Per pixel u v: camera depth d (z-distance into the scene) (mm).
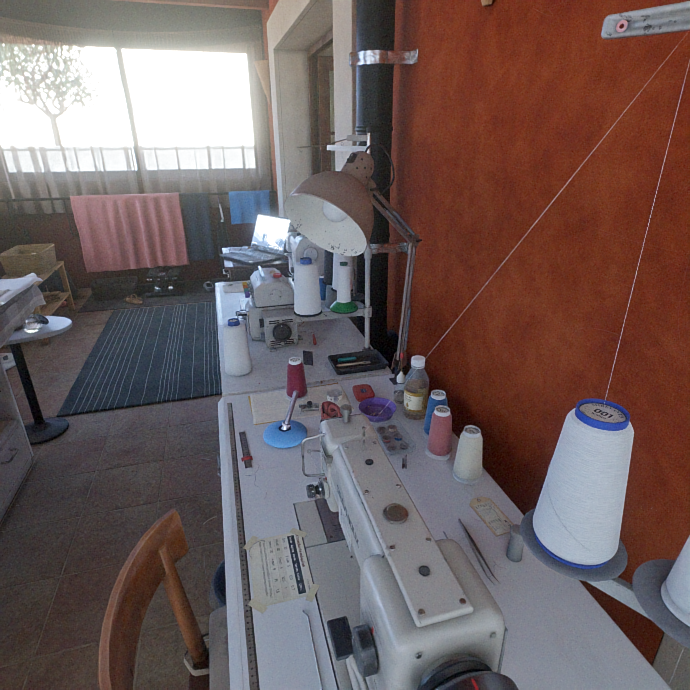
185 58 4462
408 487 998
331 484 783
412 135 1550
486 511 931
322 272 2214
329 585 782
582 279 893
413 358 1181
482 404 1308
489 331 1230
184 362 3343
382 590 520
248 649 686
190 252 4940
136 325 4017
